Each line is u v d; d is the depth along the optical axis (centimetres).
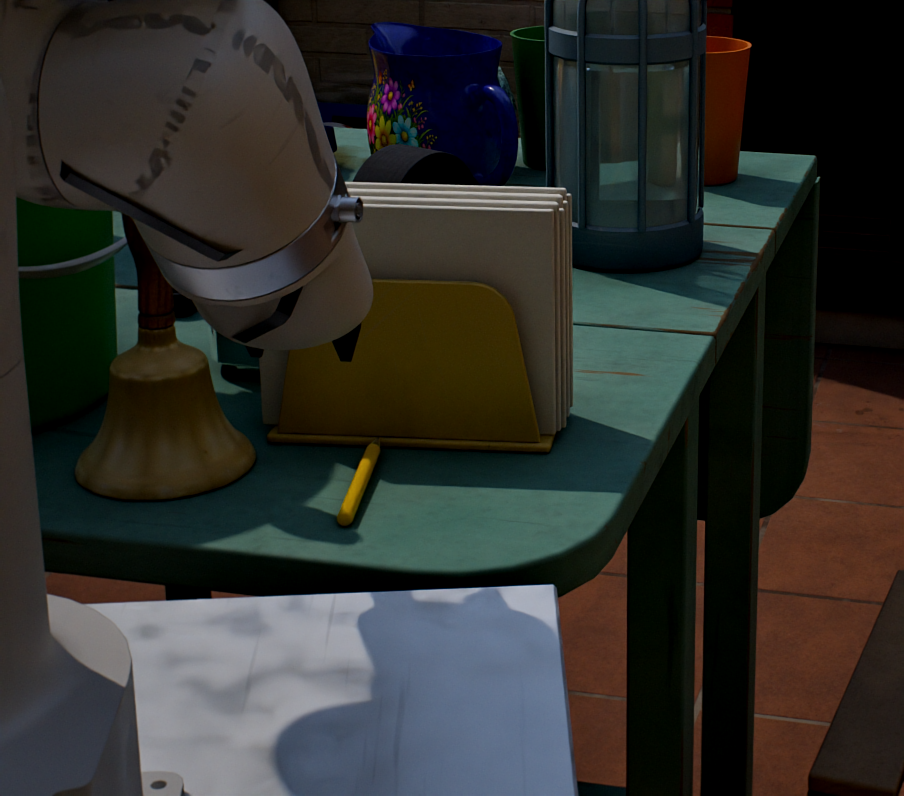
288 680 65.4
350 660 66.9
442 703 64.0
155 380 80.0
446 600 71.6
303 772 59.7
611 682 206.9
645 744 118.6
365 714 63.2
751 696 149.8
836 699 203.8
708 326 103.3
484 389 84.5
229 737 61.7
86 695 50.1
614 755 192.2
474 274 83.9
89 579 230.5
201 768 59.9
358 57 404.2
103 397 91.2
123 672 51.4
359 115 405.3
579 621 221.0
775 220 125.8
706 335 102.3
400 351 84.3
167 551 75.7
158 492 79.5
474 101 121.4
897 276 313.5
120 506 79.0
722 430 141.8
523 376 84.2
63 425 88.0
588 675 208.4
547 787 59.0
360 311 70.4
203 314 70.3
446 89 121.3
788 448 153.2
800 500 256.4
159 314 80.7
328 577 74.4
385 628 69.3
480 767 60.1
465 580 73.5
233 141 59.5
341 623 69.6
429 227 83.5
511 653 67.5
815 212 147.1
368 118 124.2
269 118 60.4
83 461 81.7
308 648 67.7
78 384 88.4
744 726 148.6
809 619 222.1
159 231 62.5
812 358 151.3
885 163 308.5
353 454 84.8
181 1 60.4
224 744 61.3
